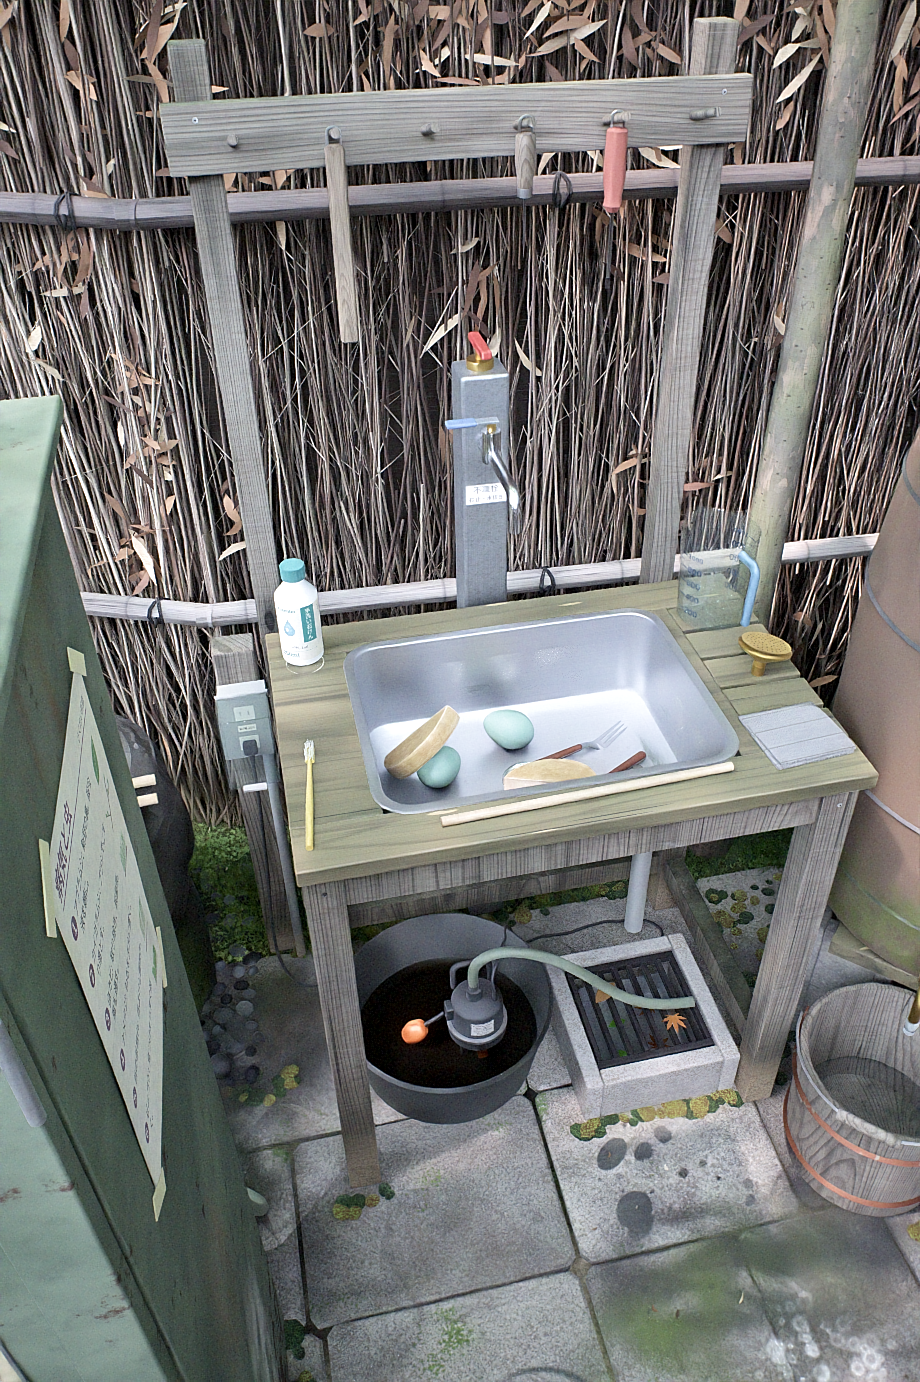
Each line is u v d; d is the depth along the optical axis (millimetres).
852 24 1374
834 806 1395
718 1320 1549
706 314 1895
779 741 1390
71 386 1764
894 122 1737
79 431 1862
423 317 1728
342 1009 1426
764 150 1686
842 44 1392
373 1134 1627
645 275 1764
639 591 1697
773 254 1850
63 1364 620
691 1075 1786
